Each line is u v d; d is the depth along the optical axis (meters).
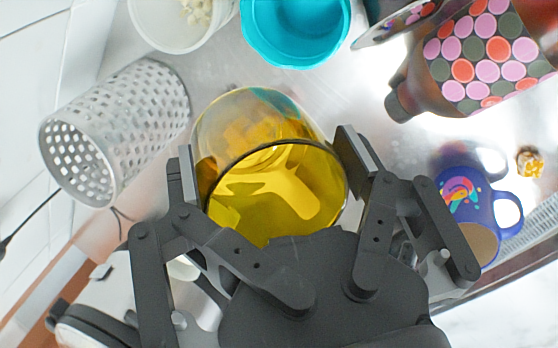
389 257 0.142
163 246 0.144
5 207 0.477
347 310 0.126
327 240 0.145
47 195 0.612
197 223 0.145
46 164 0.404
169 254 0.150
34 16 0.303
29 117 0.413
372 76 0.384
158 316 0.118
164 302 0.122
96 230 0.803
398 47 0.354
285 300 0.118
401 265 0.140
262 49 0.330
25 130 0.421
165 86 0.444
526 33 0.206
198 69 0.453
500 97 0.262
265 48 0.334
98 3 0.395
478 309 0.542
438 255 0.145
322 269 0.136
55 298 1.633
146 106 0.411
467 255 0.142
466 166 0.401
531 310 0.502
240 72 0.436
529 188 0.386
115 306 0.567
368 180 0.175
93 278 0.652
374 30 0.257
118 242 0.794
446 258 0.142
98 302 0.573
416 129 0.402
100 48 0.477
